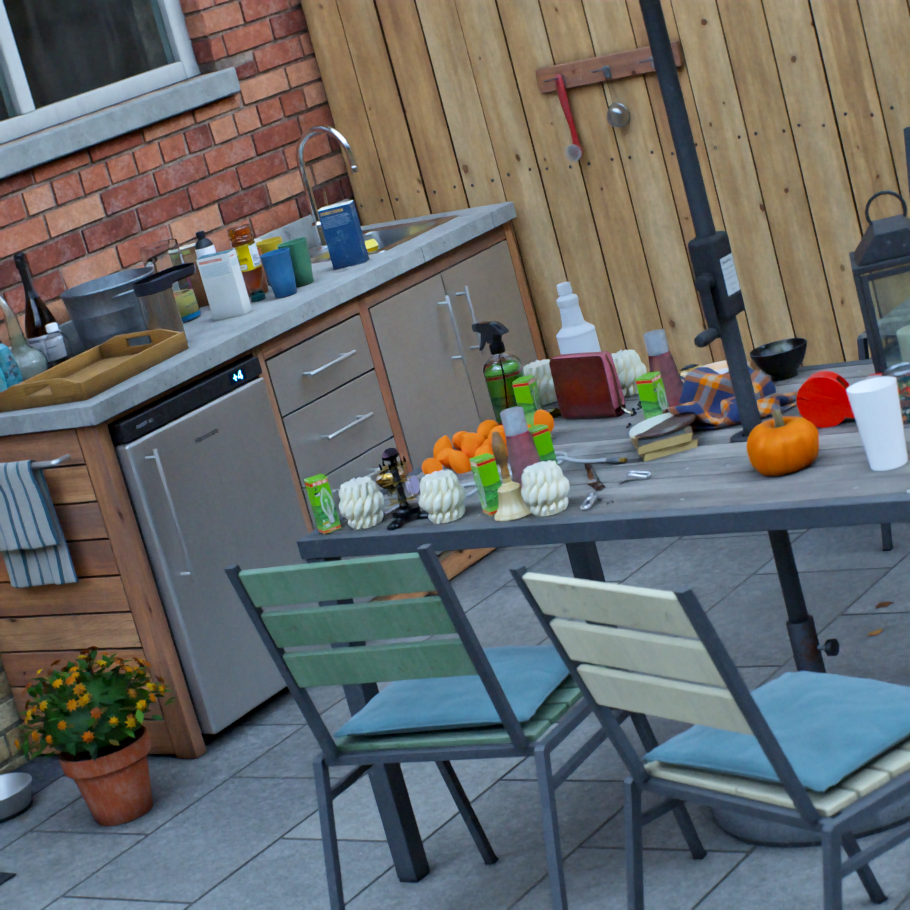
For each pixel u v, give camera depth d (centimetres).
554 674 447.2
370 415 667.1
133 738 588.5
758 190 687.7
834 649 478.6
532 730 433.4
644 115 700.0
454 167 743.1
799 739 382.9
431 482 467.2
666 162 701.2
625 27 693.7
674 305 716.0
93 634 617.5
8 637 636.2
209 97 715.0
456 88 733.0
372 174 761.4
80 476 600.6
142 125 692.2
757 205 689.5
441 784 550.4
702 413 481.2
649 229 711.9
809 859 462.5
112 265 683.5
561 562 691.2
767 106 677.2
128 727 571.0
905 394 446.3
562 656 391.2
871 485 419.1
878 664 550.1
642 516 438.0
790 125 675.6
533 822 515.4
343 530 484.4
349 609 425.7
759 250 694.0
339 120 761.4
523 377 523.0
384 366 680.8
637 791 404.3
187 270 637.4
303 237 744.5
